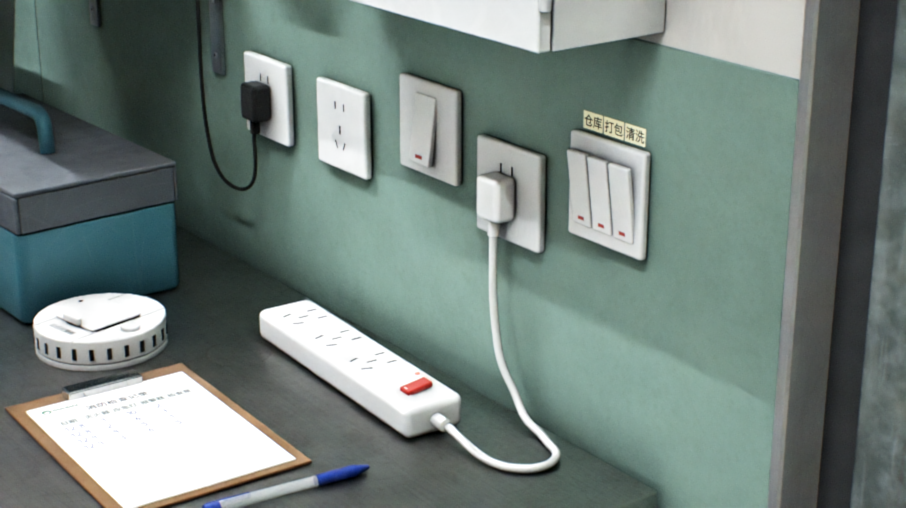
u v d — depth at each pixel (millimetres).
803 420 1168
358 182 1559
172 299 1660
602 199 1249
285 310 1551
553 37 1113
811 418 1174
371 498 1263
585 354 1329
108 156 1658
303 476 1298
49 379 1474
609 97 1240
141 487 1270
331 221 1615
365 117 1510
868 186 1138
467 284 1446
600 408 1328
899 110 1136
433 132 1418
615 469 1309
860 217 1143
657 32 1171
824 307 1146
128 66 1922
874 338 1193
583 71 1258
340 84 1536
